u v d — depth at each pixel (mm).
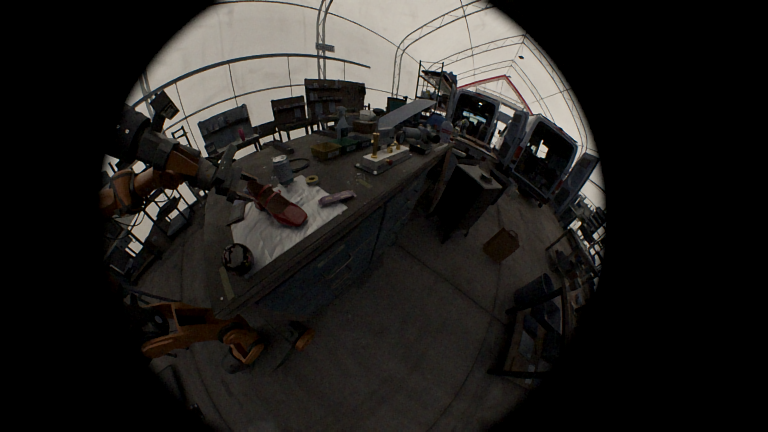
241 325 377
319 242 342
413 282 1087
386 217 671
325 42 1639
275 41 1076
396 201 653
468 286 984
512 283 868
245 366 390
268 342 594
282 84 1926
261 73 1459
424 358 620
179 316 168
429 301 950
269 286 280
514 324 471
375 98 3949
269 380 463
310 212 402
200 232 1380
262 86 1677
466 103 3974
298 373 556
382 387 496
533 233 1346
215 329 261
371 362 648
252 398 297
